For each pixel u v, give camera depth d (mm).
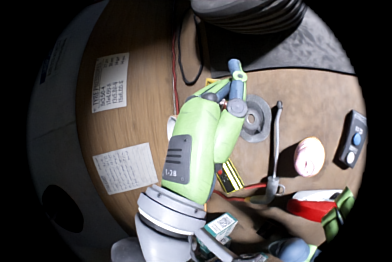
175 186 93
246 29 129
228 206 338
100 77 332
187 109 109
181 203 78
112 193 431
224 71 256
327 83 67
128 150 465
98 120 370
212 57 275
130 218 490
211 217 446
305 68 98
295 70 119
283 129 172
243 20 100
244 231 276
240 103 107
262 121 208
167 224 67
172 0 344
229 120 101
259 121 213
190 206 80
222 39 225
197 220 75
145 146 506
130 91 429
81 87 283
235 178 274
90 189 372
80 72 253
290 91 143
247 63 197
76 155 326
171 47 474
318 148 88
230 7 79
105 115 386
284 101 159
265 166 217
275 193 182
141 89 453
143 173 516
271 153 202
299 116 139
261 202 202
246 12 76
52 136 206
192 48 344
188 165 91
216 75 282
